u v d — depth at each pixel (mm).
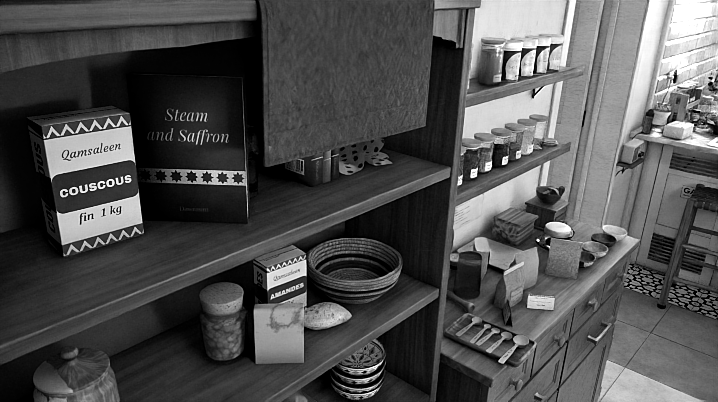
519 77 1837
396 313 1258
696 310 3383
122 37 638
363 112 943
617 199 3560
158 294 767
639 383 2762
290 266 1185
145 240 878
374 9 896
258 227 933
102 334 1069
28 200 906
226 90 864
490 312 1678
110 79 952
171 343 1135
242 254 861
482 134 1818
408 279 1397
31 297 722
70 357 846
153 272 789
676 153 3925
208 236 897
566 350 1886
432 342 1423
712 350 3025
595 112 3158
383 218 1425
